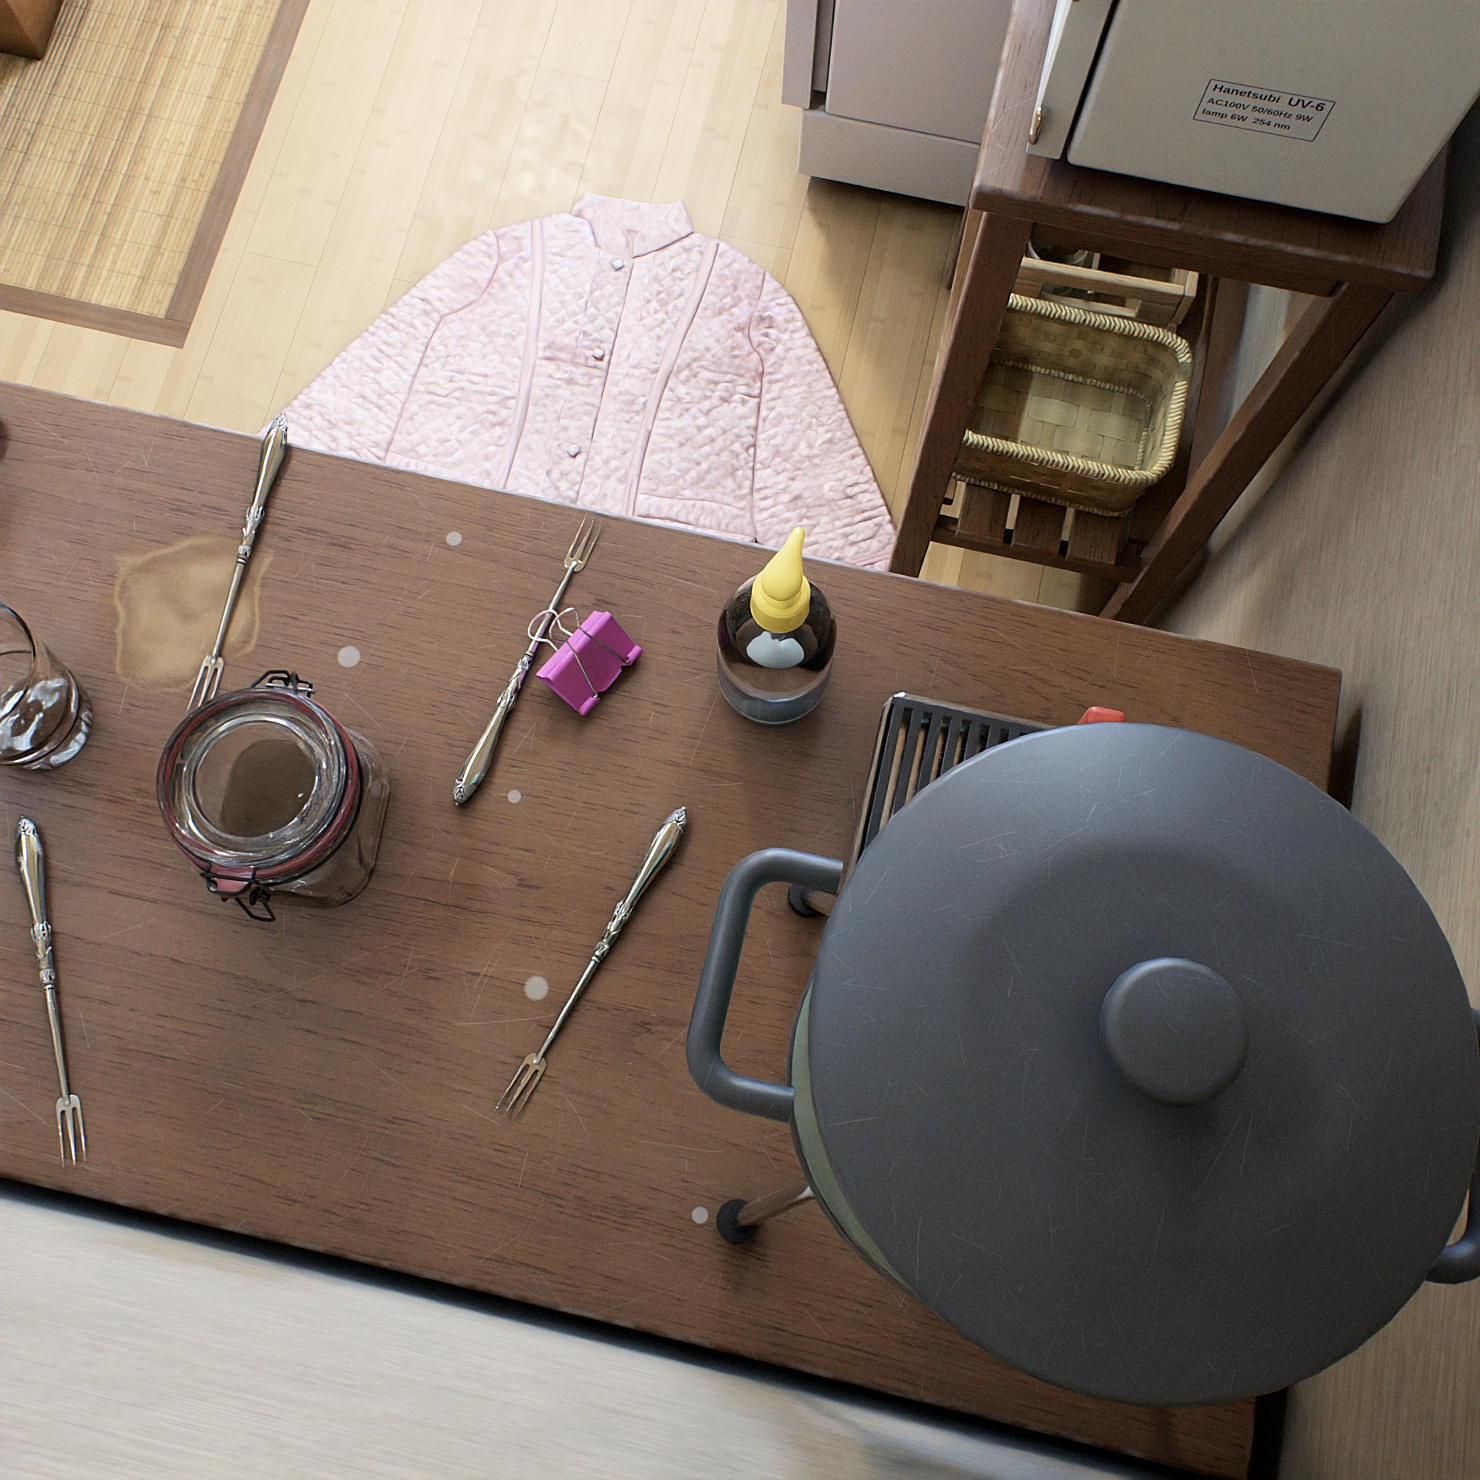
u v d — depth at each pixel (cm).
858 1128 45.9
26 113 199.1
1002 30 163.0
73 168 196.8
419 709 88.8
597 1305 79.7
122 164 197.2
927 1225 45.0
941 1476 63.5
